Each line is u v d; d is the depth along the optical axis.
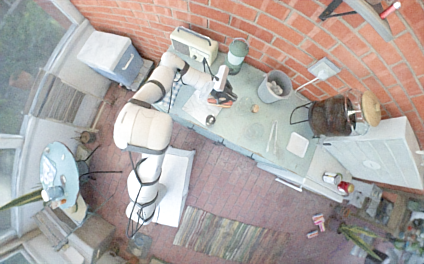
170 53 0.427
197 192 1.514
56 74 0.830
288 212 1.499
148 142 0.233
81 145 1.504
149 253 1.438
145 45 1.019
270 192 1.520
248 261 1.432
